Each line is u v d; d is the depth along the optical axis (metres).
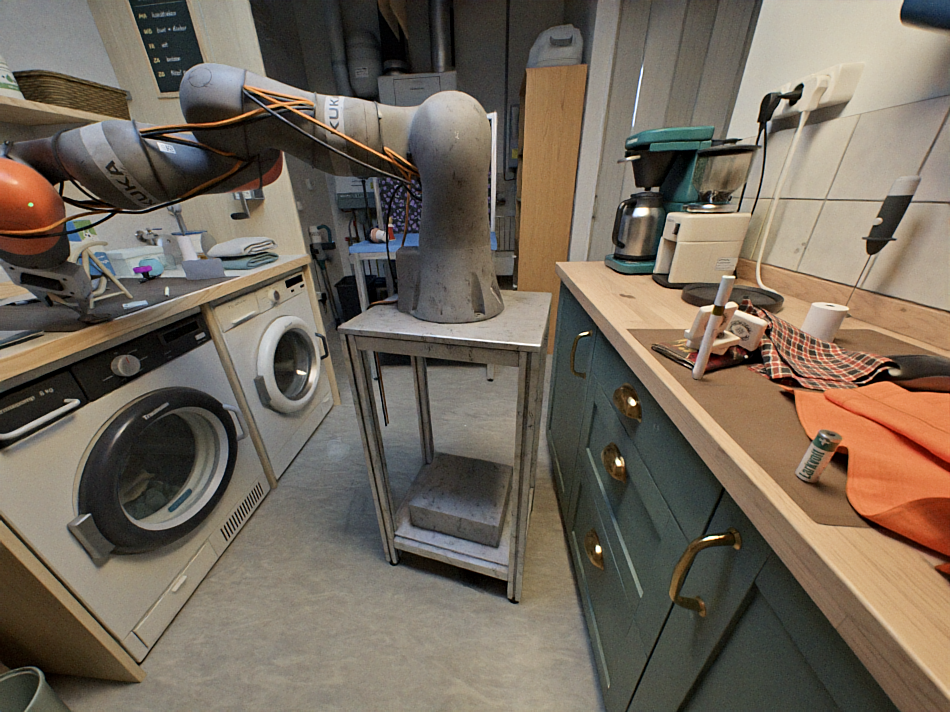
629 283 0.930
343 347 0.781
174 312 0.943
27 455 0.681
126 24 1.301
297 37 2.659
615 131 1.944
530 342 0.646
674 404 0.431
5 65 0.932
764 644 0.323
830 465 0.312
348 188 2.905
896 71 0.593
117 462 0.802
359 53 2.475
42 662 0.882
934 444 0.302
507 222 3.155
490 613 1.002
